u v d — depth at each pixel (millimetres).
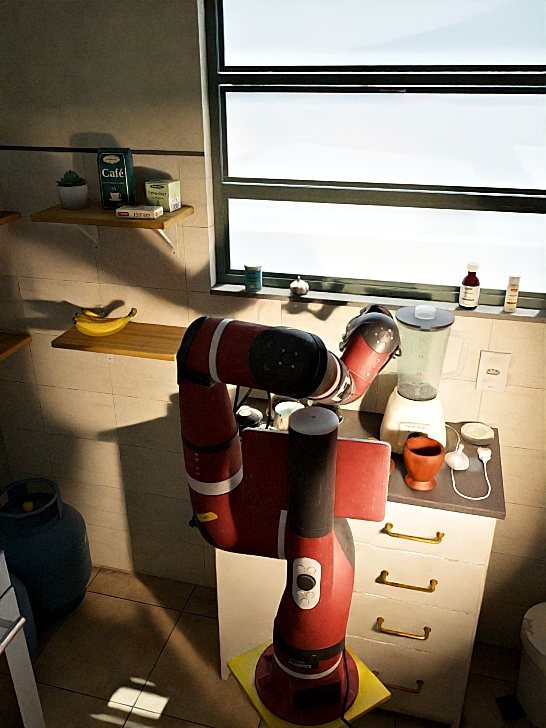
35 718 1671
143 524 2426
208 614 2348
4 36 1787
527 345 1759
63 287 2080
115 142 1830
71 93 1804
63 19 1725
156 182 1757
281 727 1201
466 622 1709
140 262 1968
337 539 1182
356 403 1973
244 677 1299
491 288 1783
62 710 2002
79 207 1807
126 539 2483
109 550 2534
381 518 1119
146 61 1713
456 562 1637
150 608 2375
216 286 1948
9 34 1781
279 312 1914
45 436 2371
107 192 1779
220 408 1085
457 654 1764
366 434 1848
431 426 1708
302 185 1815
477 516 1566
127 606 2384
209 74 1733
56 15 1726
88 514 2481
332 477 1063
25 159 1926
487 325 1765
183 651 2201
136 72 1732
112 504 2425
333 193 1777
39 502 2342
